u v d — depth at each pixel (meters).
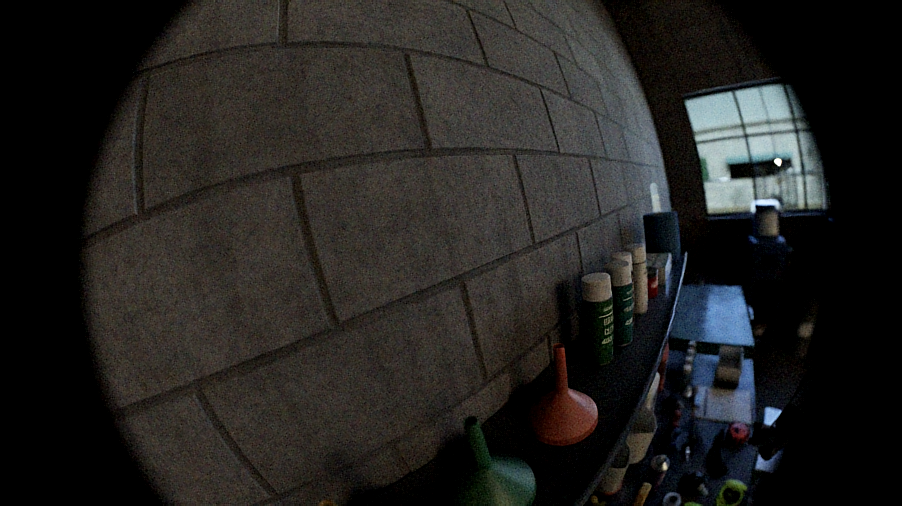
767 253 1.225
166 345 0.156
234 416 0.197
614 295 0.504
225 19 0.151
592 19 1.094
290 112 0.240
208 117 0.176
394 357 0.330
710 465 0.440
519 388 0.490
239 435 0.197
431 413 0.364
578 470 0.268
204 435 0.167
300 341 0.260
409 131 0.341
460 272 0.396
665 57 1.619
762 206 1.214
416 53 0.344
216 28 0.147
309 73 0.246
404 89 0.332
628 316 0.500
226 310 0.206
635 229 1.022
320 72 0.255
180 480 0.126
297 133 0.249
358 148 0.297
